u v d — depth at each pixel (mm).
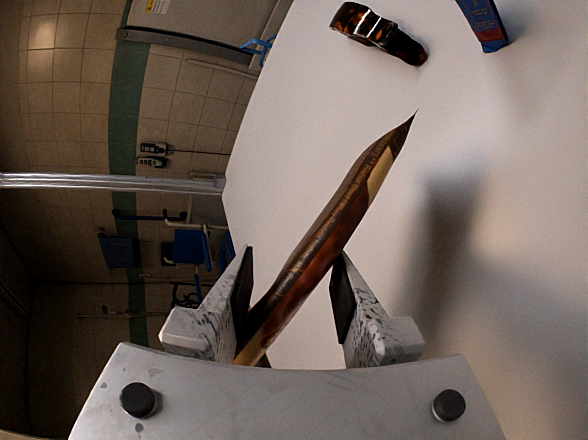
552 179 75
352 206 80
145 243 1919
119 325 1860
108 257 1670
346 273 81
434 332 136
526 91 80
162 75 1028
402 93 162
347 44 213
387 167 84
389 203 178
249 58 1057
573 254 63
